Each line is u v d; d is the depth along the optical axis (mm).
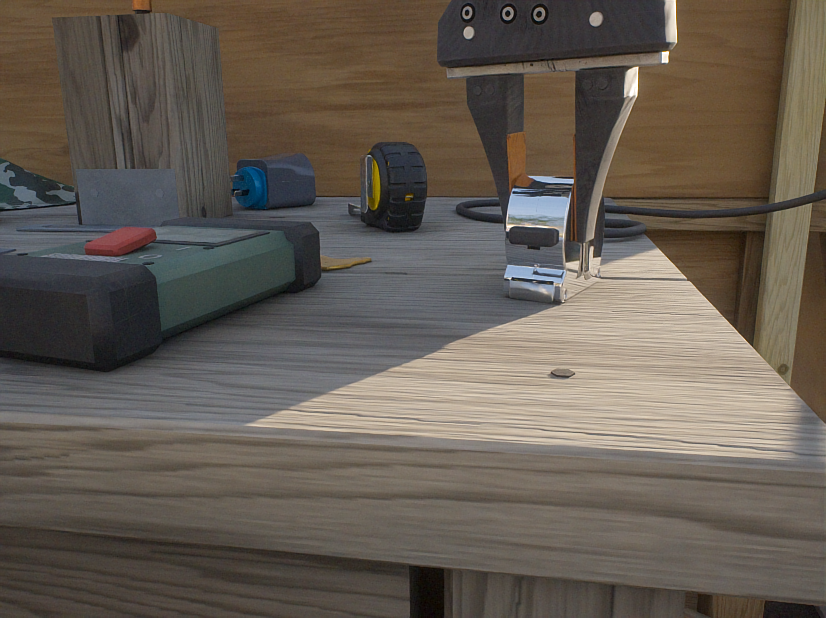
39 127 1003
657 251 467
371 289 372
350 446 198
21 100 998
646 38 287
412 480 197
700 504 184
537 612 216
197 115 621
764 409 211
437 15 874
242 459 205
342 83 914
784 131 813
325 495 203
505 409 214
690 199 875
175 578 240
